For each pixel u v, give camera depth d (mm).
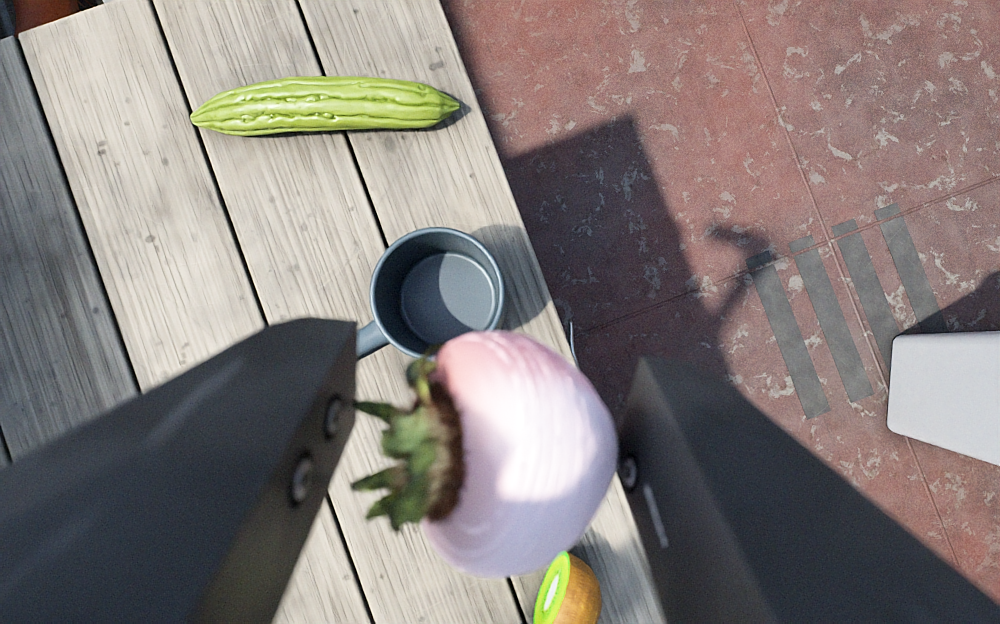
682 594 72
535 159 1168
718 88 1181
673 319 1158
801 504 69
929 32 1194
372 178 375
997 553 1150
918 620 55
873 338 1164
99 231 370
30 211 370
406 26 379
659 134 1174
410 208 374
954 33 1195
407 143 376
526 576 365
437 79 378
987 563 1148
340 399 90
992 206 1180
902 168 1180
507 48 1176
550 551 83
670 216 1167
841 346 1161
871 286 1168
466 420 85
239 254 372
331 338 90
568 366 93
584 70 1177
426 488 81
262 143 374
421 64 379
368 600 363
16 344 366
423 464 81
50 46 375
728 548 62
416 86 347
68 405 365
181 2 377
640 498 92
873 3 1195
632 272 1161
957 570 63
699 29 1185
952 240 1176
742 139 1177
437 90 354
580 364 1151
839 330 1163
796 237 1170
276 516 64
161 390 71
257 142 374
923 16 1195
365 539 365
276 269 371
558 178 1167
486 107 1170
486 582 365
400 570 364
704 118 1178
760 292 1163
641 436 96
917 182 1180
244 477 59
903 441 1156
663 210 1168
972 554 1149
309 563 363
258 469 60
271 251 371
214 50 377
